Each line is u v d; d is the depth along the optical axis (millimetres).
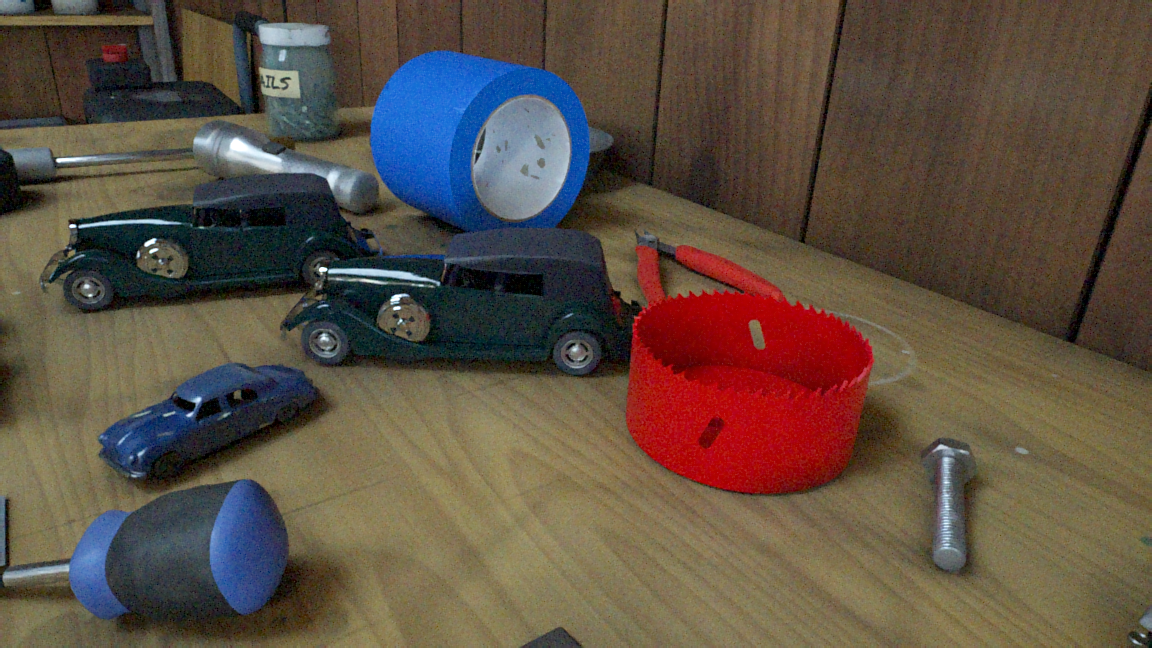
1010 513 284
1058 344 418
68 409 320
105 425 310
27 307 405
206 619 213
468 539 259
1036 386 374
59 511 263
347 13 1172
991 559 261
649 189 668
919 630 231
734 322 357
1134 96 378
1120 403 362
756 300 351
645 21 646
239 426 295
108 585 208
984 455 318
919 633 230
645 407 301
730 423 276
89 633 217
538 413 332
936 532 259
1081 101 397
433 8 945
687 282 477
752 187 588
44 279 399
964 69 442
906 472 305
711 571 250
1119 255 397
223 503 210
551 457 304
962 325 436
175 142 750
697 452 286
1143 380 384
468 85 469
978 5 429
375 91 1144
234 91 1717
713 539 264
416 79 503
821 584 247
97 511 264
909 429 334
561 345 354
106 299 402
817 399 272
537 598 236
